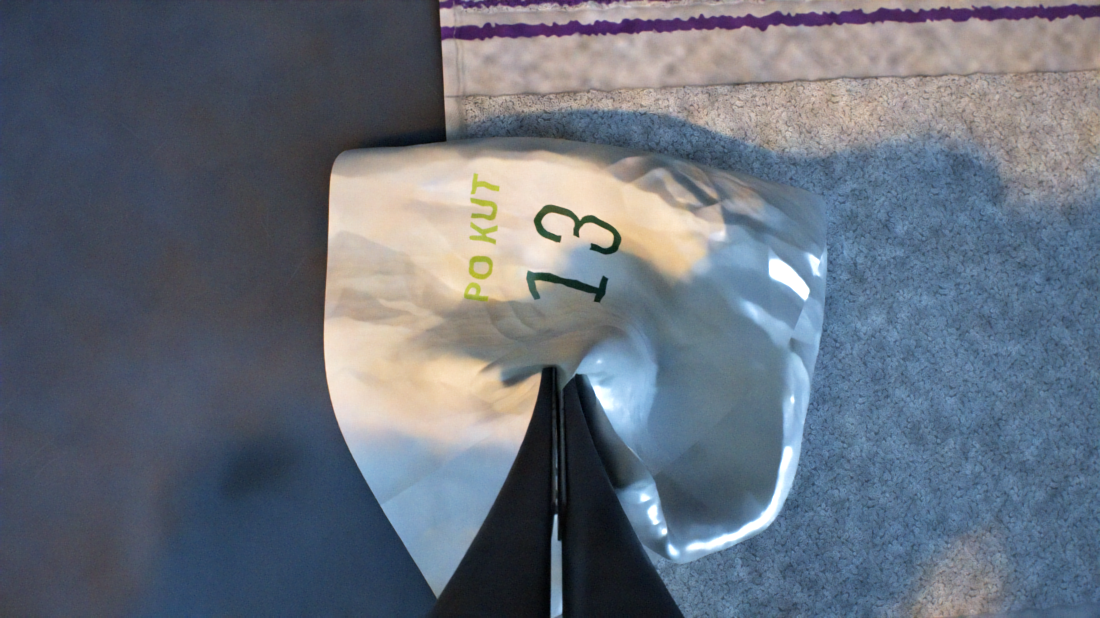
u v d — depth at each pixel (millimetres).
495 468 240
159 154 242
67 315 237
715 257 200
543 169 209
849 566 251
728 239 201
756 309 199
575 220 219
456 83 247
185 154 242
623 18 253
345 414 241
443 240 236
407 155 223
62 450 235
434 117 250
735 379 207
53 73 240
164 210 241
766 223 208
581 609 111
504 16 250
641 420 214
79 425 236
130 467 237
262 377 241
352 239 238
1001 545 256
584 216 216
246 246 243
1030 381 259
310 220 245
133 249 240
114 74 242
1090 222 264
